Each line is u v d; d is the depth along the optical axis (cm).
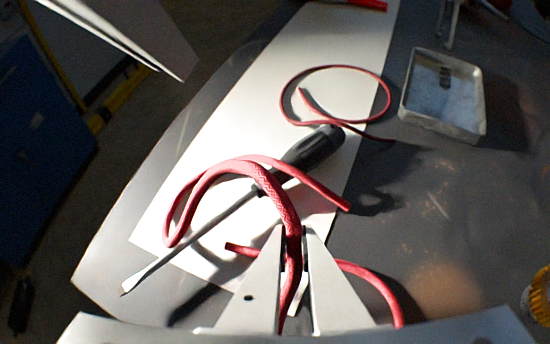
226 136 38.2
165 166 37.0
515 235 25.9
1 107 93.6
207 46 218.2
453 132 33.0
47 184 132.6
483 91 35.2
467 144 33.4
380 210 30.2
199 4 277.8
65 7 6.5
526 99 36.9
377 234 28.8
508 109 36.0
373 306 25.0
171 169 36.5
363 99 39.2
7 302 116.3
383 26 50.3
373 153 34.2
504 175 30.2
